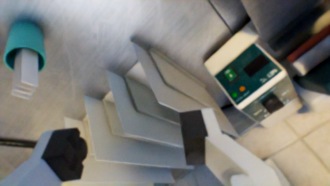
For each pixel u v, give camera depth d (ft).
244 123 1.914
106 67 1.188
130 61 1.219
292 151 1.684
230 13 1.228
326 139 1.570
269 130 1.833
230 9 1.207
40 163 0.267
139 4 0.990
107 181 1.245
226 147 0.240
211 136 0.257
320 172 1.539
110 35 1.053
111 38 1.067
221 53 1.323
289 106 1.419
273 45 1.281
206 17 1.187
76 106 1.325
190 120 0.283
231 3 1.179
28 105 1.185
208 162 0.283
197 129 0.269
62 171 0.290
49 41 0.964
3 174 1.562
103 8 0.944
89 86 1.245
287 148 1.712
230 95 1.204
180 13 1.106
